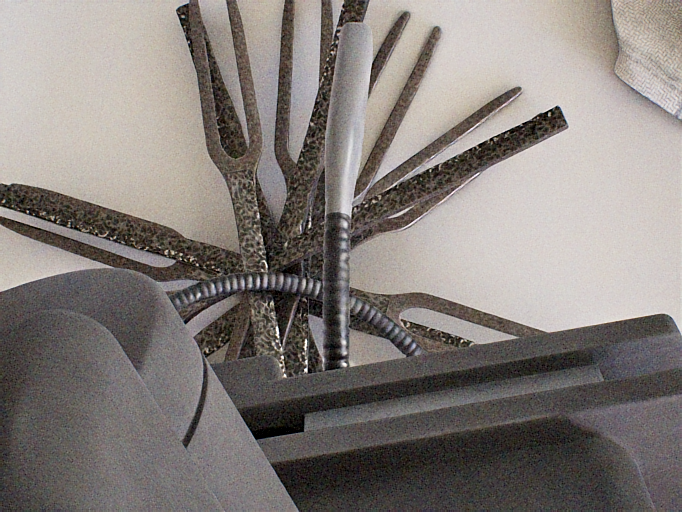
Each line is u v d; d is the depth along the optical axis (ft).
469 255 1.260
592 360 0.657
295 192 1.234
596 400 0.610
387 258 1.268
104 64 1.317
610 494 0.566
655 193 1.247
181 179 1.298
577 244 1.250
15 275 1.306
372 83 1.280
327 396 0.662
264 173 1.289
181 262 1.263
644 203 1.247
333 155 0.857
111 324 0.331
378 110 1.283
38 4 1.331
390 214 1.186
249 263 1.205
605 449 0.599
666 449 0.610
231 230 1.287
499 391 0.651
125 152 1.306
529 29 1.275
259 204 1.269
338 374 0.677
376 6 1.293
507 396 0.645
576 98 1.264
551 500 0.569
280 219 1.233
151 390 0.297
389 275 1.266
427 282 1.262
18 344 0.256
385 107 1.283
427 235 1.266
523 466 0.596
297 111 1.292
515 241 1.257
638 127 1.255
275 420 0.666
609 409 0.604
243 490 0.317
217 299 1.226
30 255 1.307
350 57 0.915
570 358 0.657
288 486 0.615
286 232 1.226
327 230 0.839
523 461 0.600
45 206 1.273
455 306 1.229
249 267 1.204
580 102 1.263
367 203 1.193
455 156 1.173
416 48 1.285
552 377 0.654
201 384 0.321
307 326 1.214
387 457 0.610
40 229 1.283
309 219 1.237
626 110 1.257
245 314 1.220
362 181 1.271
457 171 1.168
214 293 1.178
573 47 1.269
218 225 1.289
